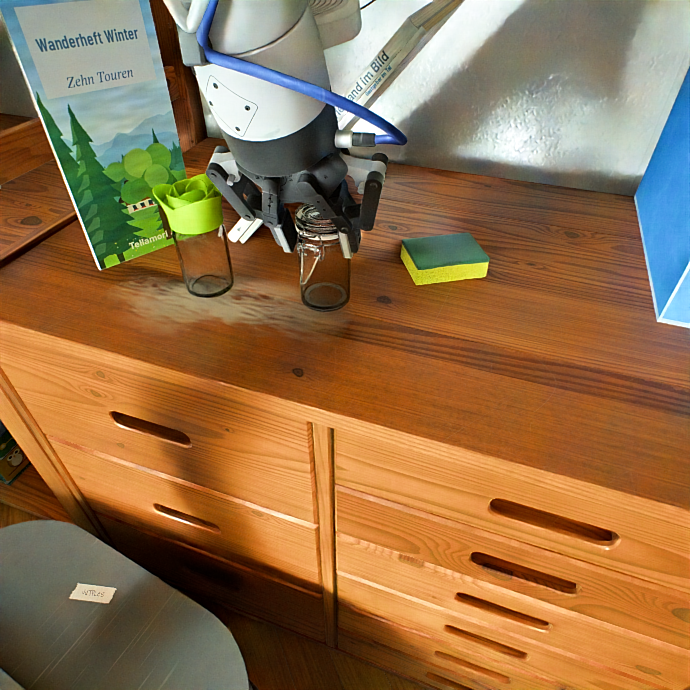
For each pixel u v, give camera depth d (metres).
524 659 0.575
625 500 0.343
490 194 0.685
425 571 0.517
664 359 0.440
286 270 0.542
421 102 0.793
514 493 0.387
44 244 0.581
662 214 0.540
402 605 0.591
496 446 0.369
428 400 0.403
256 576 0.693
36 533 0.670
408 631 0.635
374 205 0.364
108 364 0.457
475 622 0.556
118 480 0.639
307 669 0.818
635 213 0.645
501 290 0.517
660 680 0.498
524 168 0.804
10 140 0.539
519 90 0.737
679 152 0.533
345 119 0.451
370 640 0.707
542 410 0.395
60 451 0.642
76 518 0.795
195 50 0.239
